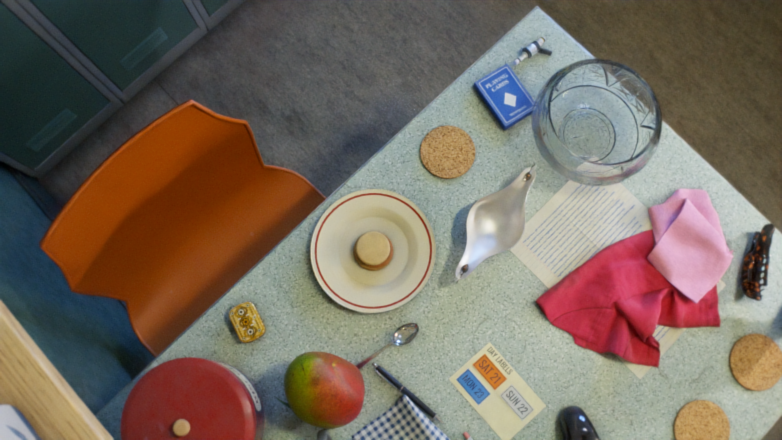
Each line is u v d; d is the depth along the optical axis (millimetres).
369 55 1956
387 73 1944
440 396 1046
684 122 1916
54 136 1774
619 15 1982
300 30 1972
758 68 1950
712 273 1063
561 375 1052
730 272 1084
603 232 1097
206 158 1241
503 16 1981
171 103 1927
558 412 1041
